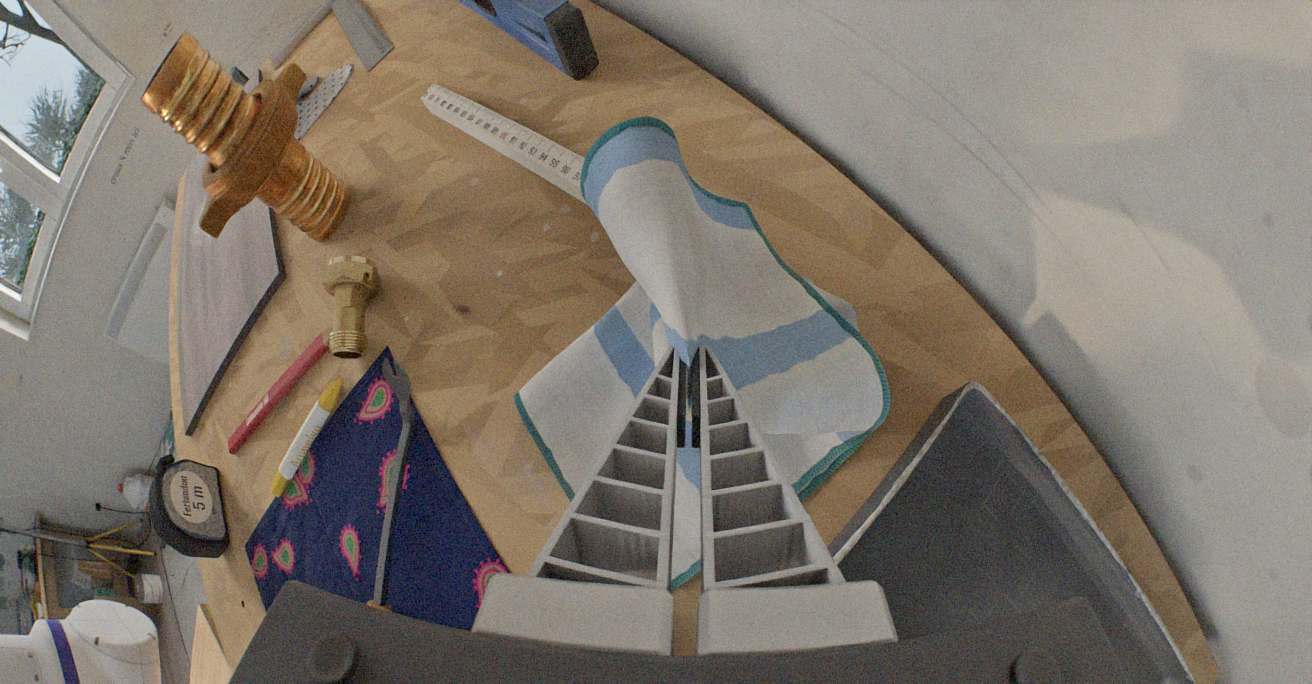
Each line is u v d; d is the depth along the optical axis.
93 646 0.164
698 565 0.192
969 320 0.205
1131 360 0.143
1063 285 0.163
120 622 0.237
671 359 0.129
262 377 0.269
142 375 1.140
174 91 0.128
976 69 0.137
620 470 0.093
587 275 0.242
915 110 0.180
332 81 0.363
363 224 0.286
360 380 0.248
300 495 0.235
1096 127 0.105
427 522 0.218
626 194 0.131
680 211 0.128
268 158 0.201
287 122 0.209
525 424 0.217
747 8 0.219
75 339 0.739
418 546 0.215
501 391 0.232
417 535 0.216
